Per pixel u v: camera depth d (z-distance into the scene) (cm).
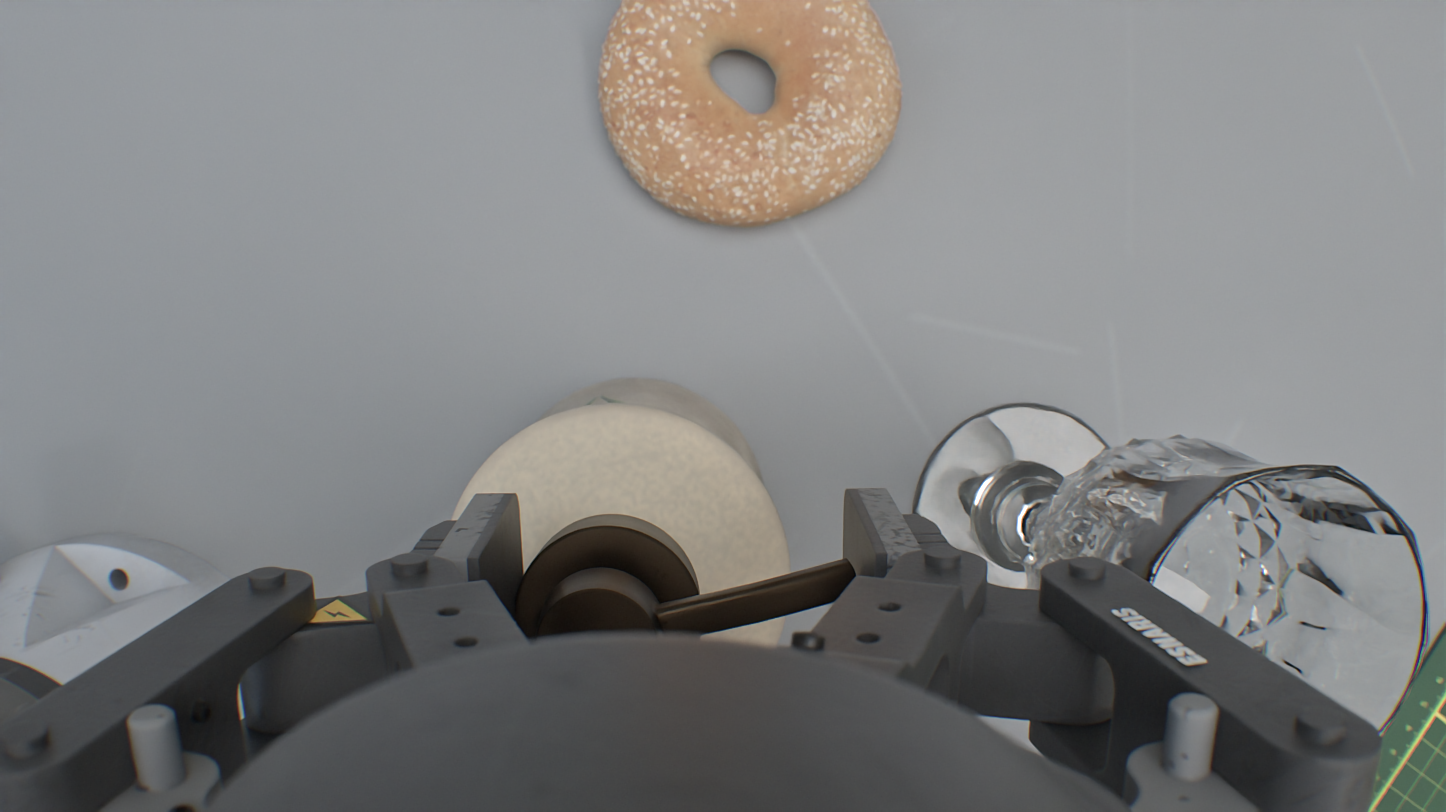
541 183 33.6
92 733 10.0
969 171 34.3
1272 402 35.1
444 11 33.3
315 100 33.2
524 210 33.6
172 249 33.0
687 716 5.5
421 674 6.3
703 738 5.2
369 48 33.2
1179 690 11.4
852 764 5.3
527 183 33.6
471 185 33.5
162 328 33.1
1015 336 34.5
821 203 32.7
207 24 32.9
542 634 16.6
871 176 34.2
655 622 16.8
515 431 33.8
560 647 6.3
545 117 33.6
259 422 33.4
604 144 33.7
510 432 33.8
